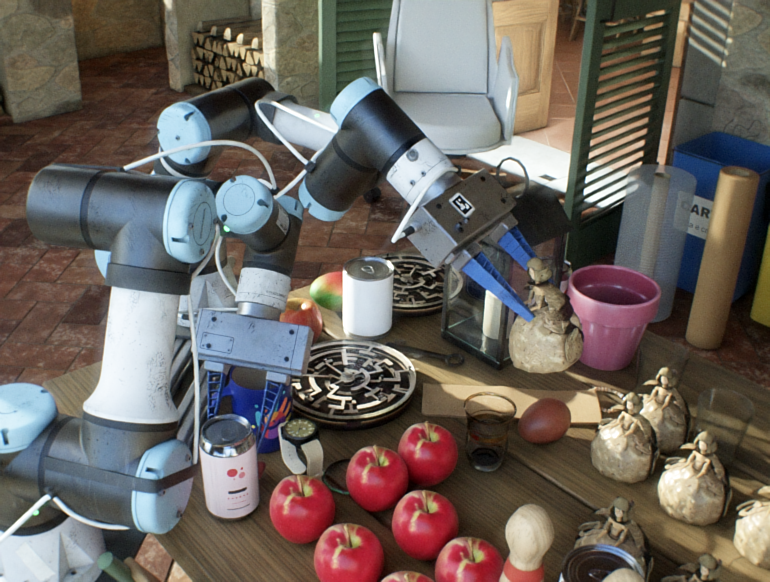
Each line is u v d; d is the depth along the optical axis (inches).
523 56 180.89
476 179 36.93
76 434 30.92
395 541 39.40
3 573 33.68
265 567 37.76
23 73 187.94
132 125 190.12
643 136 130.41
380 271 53.92
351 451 45.09
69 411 47.37
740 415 48.37
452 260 34.46
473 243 34.68
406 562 38.25
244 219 37.41
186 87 213.03
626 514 35.77
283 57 177.93
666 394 45.13
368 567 35.04
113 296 30.67
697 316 110.87
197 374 33.00
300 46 179.90
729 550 38.96
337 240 138.99
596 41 110.53
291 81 181.73
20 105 190.61
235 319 41.02
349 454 44.87
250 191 37.66
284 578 37.22
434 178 33.55
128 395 30.23
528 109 188.20
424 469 41.28
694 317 111.44
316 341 53.91
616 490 42.70
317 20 180.05
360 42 158.09
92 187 30.60
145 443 30.16
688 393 50.27
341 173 37.31
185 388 49.70
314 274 128.42
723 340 114.21
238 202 37.64
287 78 180.85
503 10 171.76
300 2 175.52
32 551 32.63
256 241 39.45
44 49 189.14
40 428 31.04
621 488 42.83
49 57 190.65
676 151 120.03
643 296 52.93
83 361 106.43
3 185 157.78
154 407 30.55
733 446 45.86
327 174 37.67
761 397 49.97
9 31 182.19
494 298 52.88
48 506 31.48
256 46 190.57
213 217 31.86
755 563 38.05
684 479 40.55
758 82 122.59
